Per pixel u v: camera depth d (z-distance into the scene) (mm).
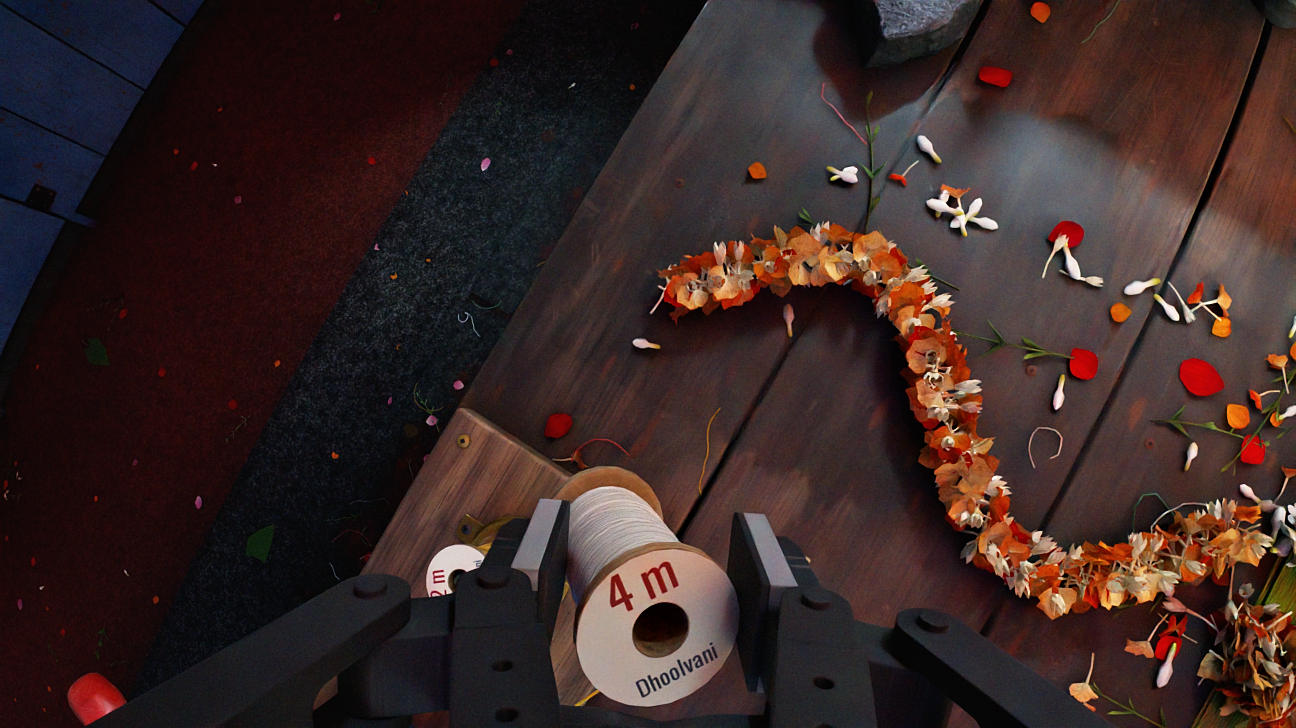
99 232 1349
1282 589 312
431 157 1235
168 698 69
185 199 1319
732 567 149
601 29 1219
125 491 1248
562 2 1240
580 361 391
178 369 1264
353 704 97
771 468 366
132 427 1264
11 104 1039
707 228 390
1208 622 316
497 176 1208
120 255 1329
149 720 65
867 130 382
